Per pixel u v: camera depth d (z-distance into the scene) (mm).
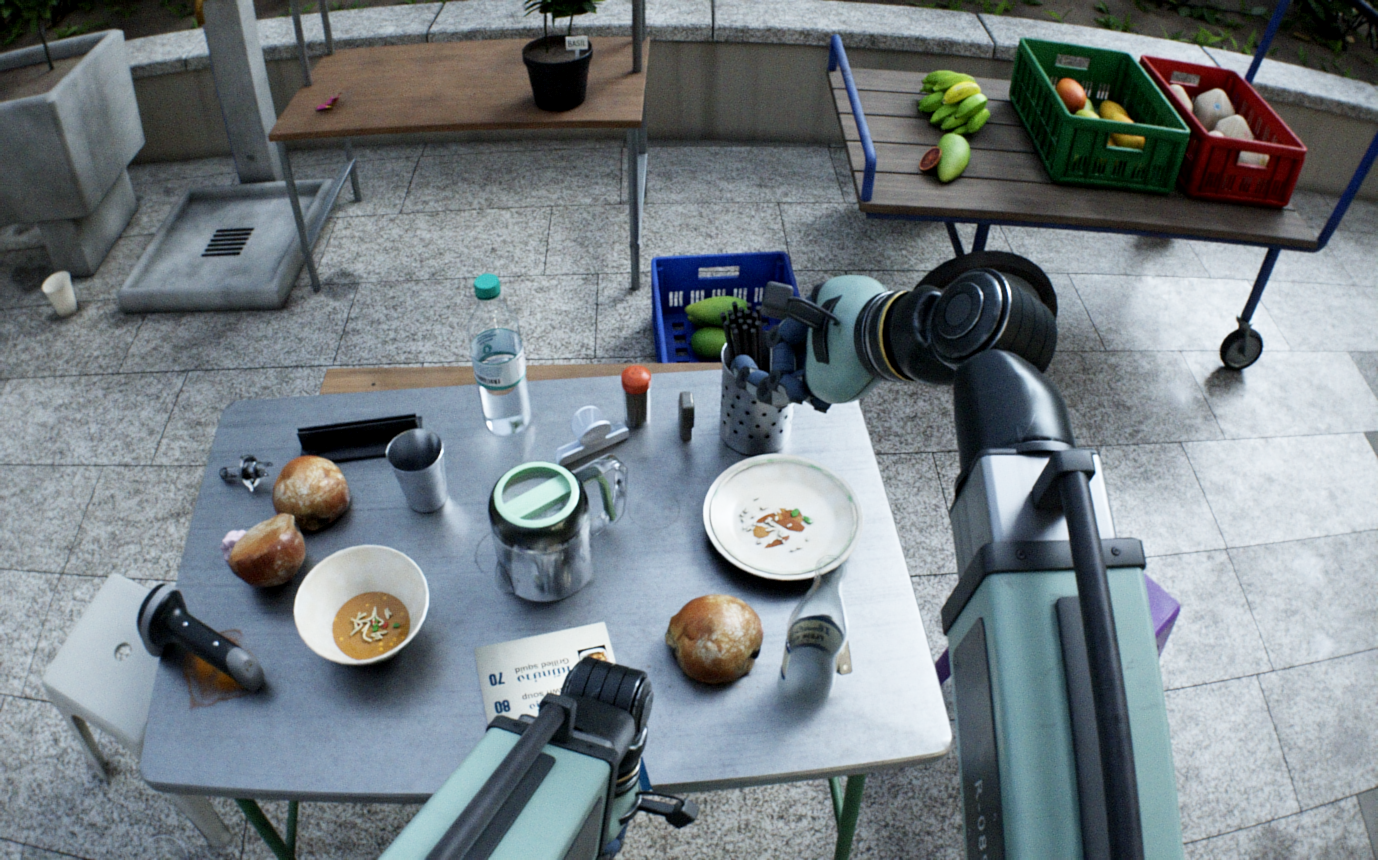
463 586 1100
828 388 663
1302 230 1892
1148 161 1880
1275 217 1920
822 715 994
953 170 1903
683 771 946
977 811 419
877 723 987
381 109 2035
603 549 1145
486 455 1244
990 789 404
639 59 2125
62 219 2220
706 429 1284
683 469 1235
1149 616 424
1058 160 1892
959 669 470
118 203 2475
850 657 990
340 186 2405
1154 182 1916
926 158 1949
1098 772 379
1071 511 425
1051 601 428
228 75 2321
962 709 460
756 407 1192
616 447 1259
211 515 1155
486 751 575
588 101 2044
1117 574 436
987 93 2228
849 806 1130
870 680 1024
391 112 2023
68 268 2339
